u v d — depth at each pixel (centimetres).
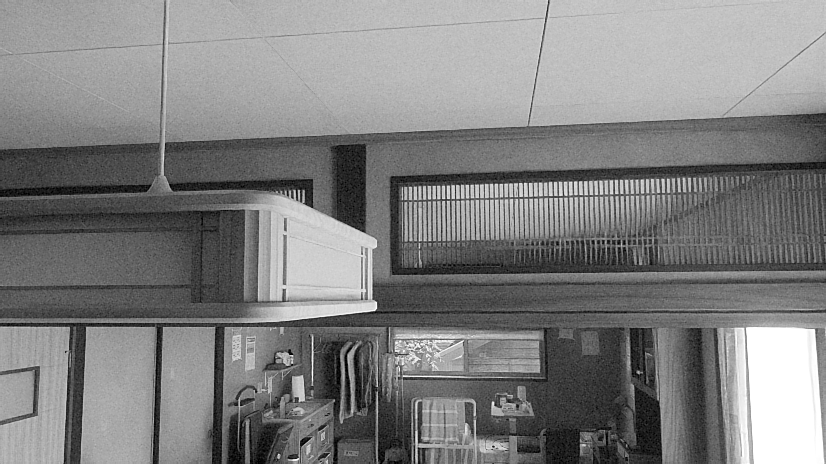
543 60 150.9
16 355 296.0
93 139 223.3
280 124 205.4
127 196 56.0
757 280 196.1
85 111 189.8
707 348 384.8
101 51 143.9
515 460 574.6
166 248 56.7
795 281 194.5
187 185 226.7
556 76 161.9
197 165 227.6
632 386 606.5
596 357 671.9
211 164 226.9
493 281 208.1
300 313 60.6
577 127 206.4
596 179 210.9
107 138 222.0
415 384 697.3
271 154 223.9
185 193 55.4
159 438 419.4
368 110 190.3
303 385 647.0
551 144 209.6
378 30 133.4
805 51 146.3
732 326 194.0
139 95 175.2
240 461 545.7
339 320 212.4
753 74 161.2
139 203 55.8
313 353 717.7
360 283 94.5
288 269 61.2
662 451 389.8
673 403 391.5
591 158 207.2
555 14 126.2
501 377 686.3
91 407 355.9
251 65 153.1
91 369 356.6
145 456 408.8
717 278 197.9
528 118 200.2
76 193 233.2
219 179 225.9
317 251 72.4
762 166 198.5
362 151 217.2
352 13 125.4
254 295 54.8
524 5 122.3
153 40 138.0
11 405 294.3
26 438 301.2
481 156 212.7
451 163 214.0
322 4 121.5
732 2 121.4
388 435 696.3
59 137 220.3
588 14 126.3
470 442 628.1
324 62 151.3
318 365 715.5
